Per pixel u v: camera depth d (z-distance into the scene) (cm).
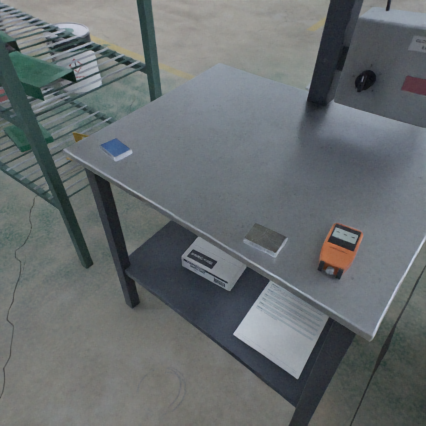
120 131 99.4
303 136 96.9
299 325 113.9
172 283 125.2
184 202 79.5
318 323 114.4
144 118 104.0
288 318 115.5
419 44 82.3
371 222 74.9
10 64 100.2
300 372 104.3
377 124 99.9
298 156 90.8
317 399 87.9
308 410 94.2
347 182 83.6
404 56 85.0
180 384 126.7
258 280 125.8
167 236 140.3
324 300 62.3
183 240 138.8
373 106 94.6
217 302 119.9
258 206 78.4
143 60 311.9
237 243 71.1
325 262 64.9
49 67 128.9
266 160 89.9
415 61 84.3
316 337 111.3
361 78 89.5
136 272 128.6
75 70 259.8
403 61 85.6
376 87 91.8
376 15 86.4
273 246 69.0
